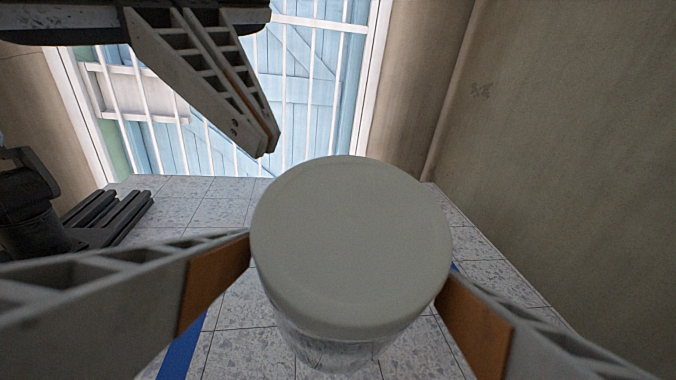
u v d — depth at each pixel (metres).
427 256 0.083
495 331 0.059
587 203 0.560
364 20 1.049
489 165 0.848
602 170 0.535
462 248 0.627
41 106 0.952
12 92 0.919
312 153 1.398
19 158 0.377
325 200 0.096
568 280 0.593
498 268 0.580
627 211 0.492
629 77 0.497
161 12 0.121
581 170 0.574
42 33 0.114
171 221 0.597
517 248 0.731
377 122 1.139
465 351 0.069
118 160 1.162
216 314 0.415
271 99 1.220
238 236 0.086
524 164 0.718
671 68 0.441
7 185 0.348
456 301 0.079
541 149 0.670
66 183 1.108
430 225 0.091
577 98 0.588
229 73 0.119
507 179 0.774
